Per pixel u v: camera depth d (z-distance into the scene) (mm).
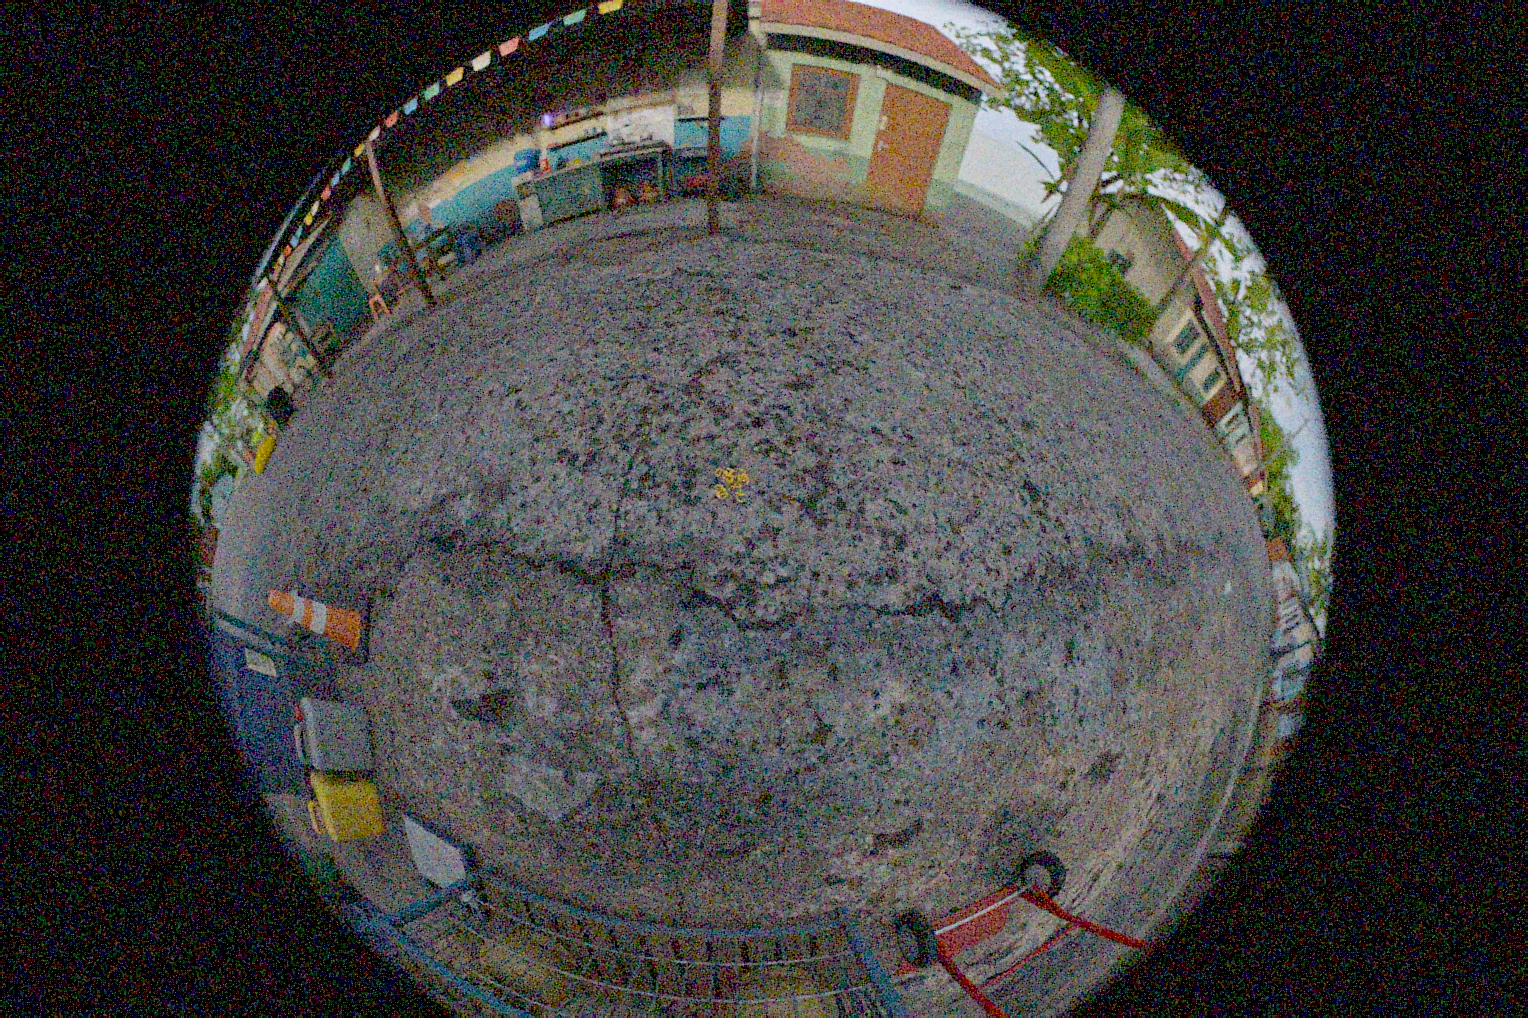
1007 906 371
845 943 358
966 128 1244
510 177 1587
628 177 2238
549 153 1509
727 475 891
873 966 217
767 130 1825
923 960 237
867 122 1581
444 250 1926
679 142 1892
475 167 1130
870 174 2361
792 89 1239
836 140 1906
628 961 275
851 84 1073
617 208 2451
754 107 1494
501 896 280
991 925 341
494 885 308
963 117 1092
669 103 1312
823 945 346
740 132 1842
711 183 1401
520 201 1870
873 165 2221
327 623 405
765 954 331
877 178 2397
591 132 1401
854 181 2461
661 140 1818
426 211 1261
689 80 1016
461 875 297
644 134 1682
